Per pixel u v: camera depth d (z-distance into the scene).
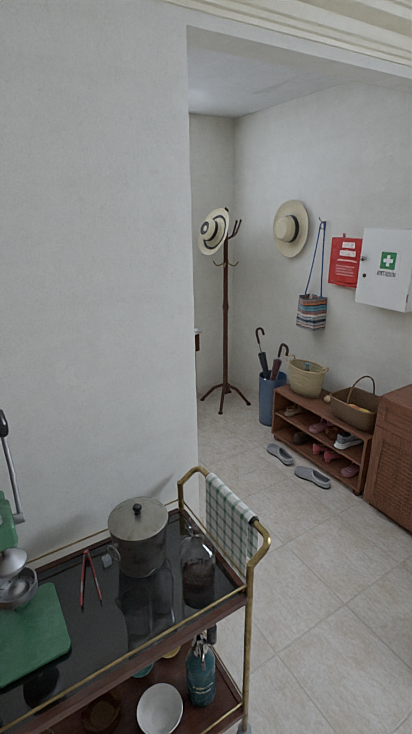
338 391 2.660
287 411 3.089
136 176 1.053
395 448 2.185
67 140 0.943
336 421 2.583
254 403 3.805
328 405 2.791
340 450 2.622
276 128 2.928
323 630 1.762
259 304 3.530
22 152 0.904
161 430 1.359
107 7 0.903
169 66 1.011
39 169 0.931
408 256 2.127
